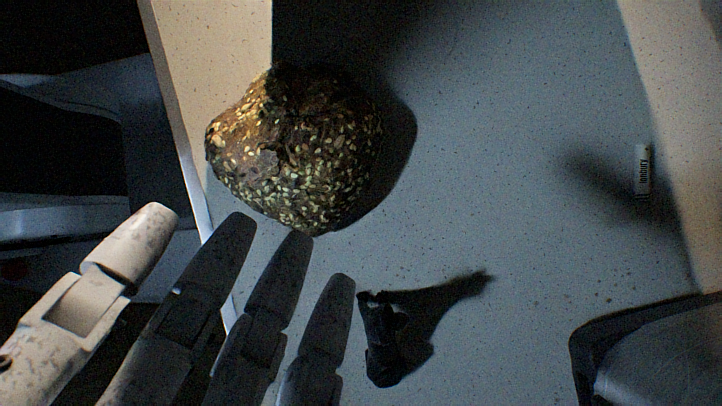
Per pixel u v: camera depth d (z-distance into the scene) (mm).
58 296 81
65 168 467
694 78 303
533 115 290
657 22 302
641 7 301
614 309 293
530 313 286
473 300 283
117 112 562
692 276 299
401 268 278
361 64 279
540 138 290
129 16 1142
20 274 732
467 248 283
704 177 302
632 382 226
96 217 503
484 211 285
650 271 296
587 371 258
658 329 247
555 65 293
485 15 289
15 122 402
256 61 272
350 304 129
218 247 111
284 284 118
